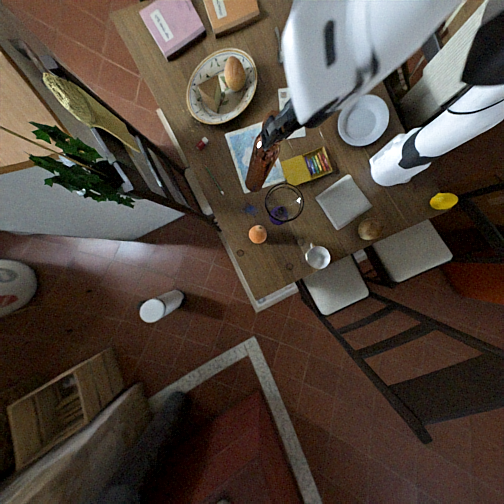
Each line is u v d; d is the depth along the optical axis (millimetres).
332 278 910
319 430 1307
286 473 1226
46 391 1232
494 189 748
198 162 656
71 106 484
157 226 1372
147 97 1476
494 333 1363
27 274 1330
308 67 147
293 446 1300
